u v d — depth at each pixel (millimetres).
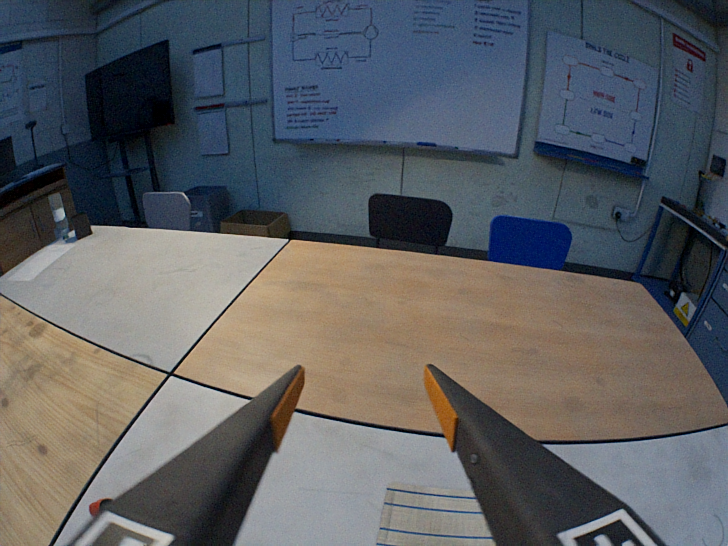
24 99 1405
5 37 870
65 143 2039
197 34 1883
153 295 709
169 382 482
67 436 342
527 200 2112
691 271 1771
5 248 1317
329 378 518
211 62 1984
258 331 615
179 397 457
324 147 2230
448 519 310
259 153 2344
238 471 71
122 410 415
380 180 2280
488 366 541
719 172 1287
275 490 343
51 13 1224
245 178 2479
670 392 430
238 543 275
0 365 416
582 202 2007
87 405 406
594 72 1499
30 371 433
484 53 1660
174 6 1750
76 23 1574
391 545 285
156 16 1801
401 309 691
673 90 1337
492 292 755
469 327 638
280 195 2500
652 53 1266
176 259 879
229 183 2530
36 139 1692
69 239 1046
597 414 424
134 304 672
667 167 1654
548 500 52
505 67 1675
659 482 283
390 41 1744
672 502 244
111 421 391
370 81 1912
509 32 1541
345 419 449
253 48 1910
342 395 487
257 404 109
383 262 879
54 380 432
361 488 353
